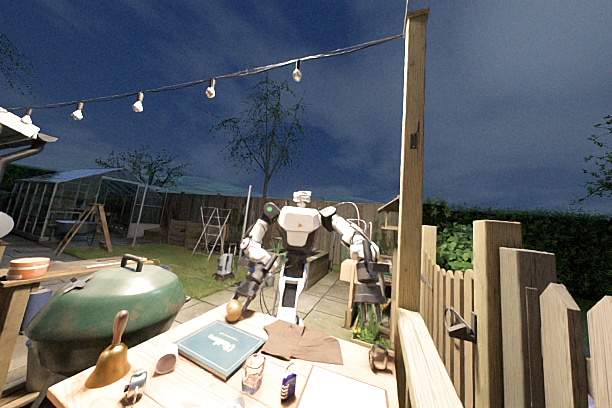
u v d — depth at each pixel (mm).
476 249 702
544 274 515
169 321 850
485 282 632
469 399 697
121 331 501
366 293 700
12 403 835
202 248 5314
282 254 3063
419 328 538
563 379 408
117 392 445
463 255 2266
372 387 526
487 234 646
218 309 874
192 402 440
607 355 333
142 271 857
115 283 750
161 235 6145
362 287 711
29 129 1572
